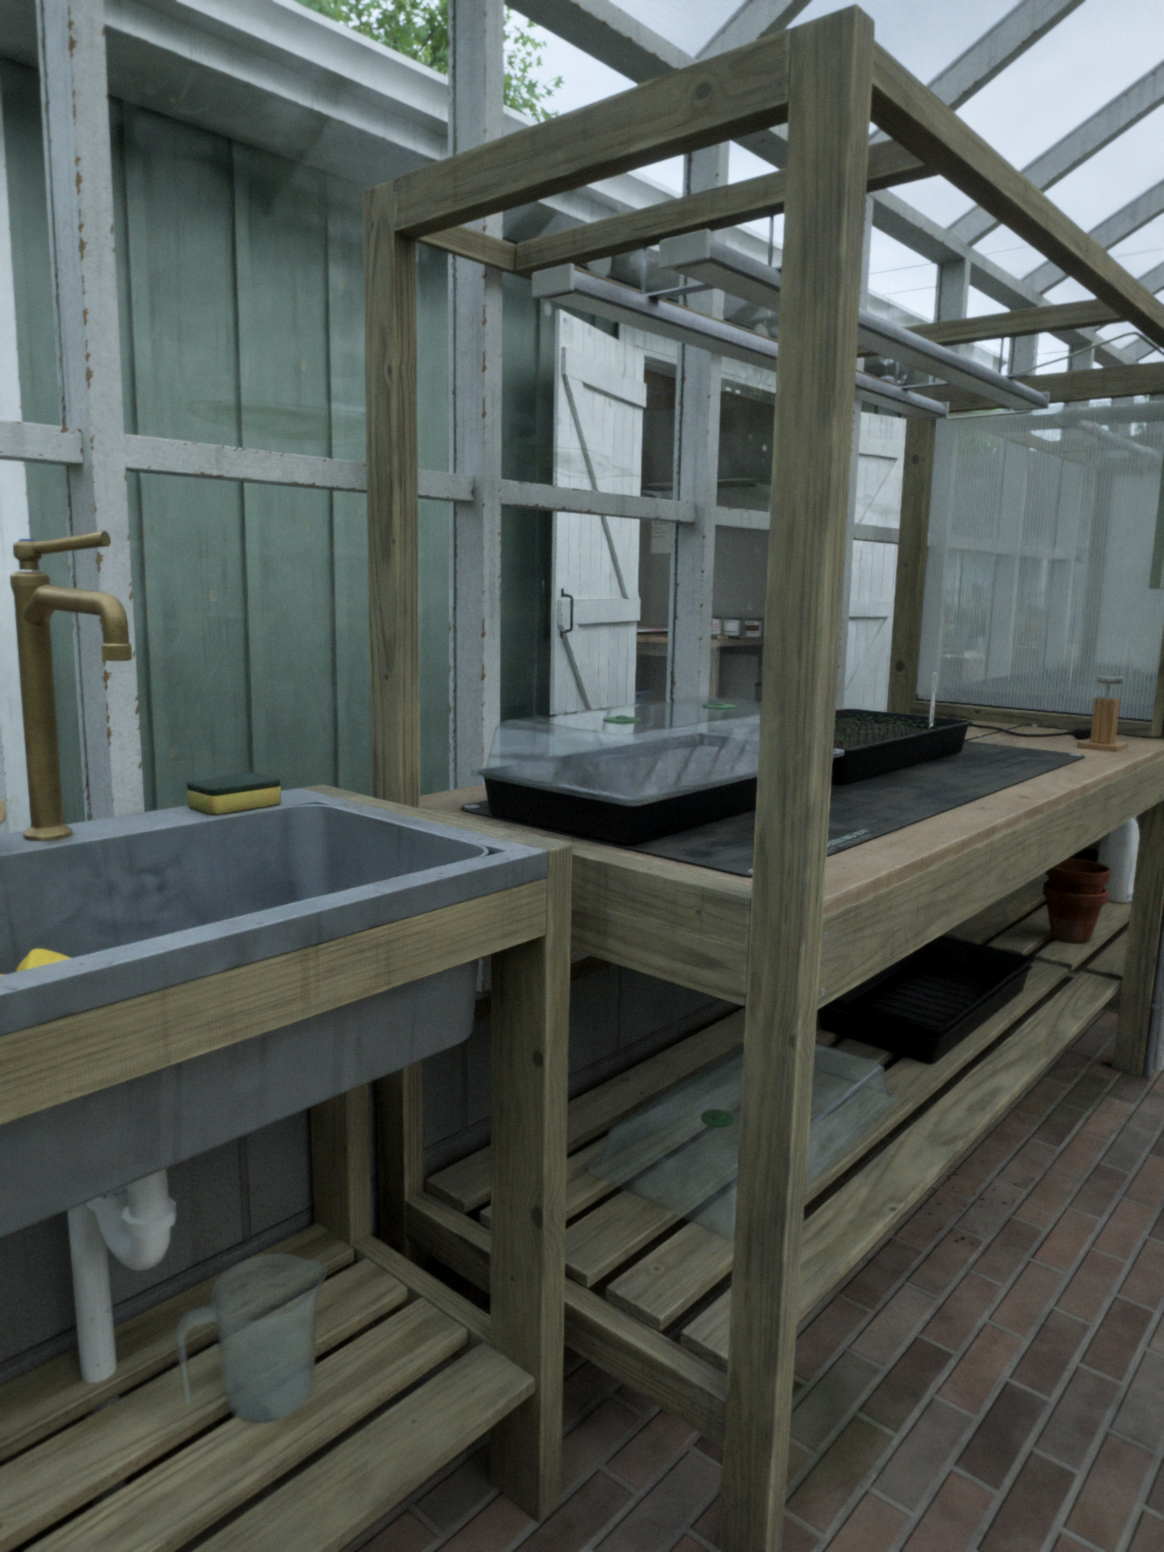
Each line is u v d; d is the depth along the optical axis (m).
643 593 7.342
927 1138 1.702
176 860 1.161
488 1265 1.422
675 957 1.138
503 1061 1.171
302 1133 1.474
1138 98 2.464
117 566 1.174
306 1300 1.195
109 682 1.184
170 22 2.266
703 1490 1.279
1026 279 3.230
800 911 1.025
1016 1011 2.225
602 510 1.823
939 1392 1.443
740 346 1.544
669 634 2.112
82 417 1.142
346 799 1.318
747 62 0.955
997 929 2.791
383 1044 0.997
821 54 0.907
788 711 1.008
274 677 3.063
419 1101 1.533
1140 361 4.321
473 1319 1.292
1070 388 2.334
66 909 1.072
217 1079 0.861
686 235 1.131
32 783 1.074
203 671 2.890
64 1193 0.776
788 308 0.957
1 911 1.024
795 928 1.031
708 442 1.998
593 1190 1.539
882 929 1.178
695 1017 2.230
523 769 1.340
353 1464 1.074
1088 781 1.758
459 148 1.528
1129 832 2.978
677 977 1.139
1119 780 1.910
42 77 1.115
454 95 1.526
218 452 1.271
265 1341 1.210
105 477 1.151
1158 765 2.140
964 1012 2.018
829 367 0.937
